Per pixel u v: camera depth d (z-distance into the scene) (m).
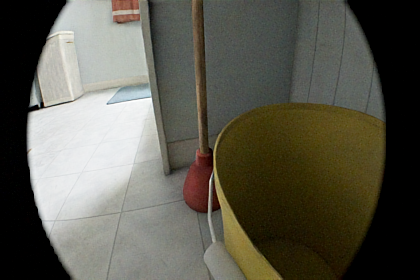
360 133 0.203
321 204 0.266
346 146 0.221
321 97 0.418
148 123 0.888
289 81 0.536
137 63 1.836
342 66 0.341
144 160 0.596
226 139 0.178
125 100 1.303
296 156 0.262
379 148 0.180
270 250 0.306
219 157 0.150
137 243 0.335
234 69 0.478
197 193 0.391
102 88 1.827
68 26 1.493
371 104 0.282
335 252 0.252
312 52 0.424
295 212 0.296
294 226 0.306
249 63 0.482
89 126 0.906
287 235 0.318
